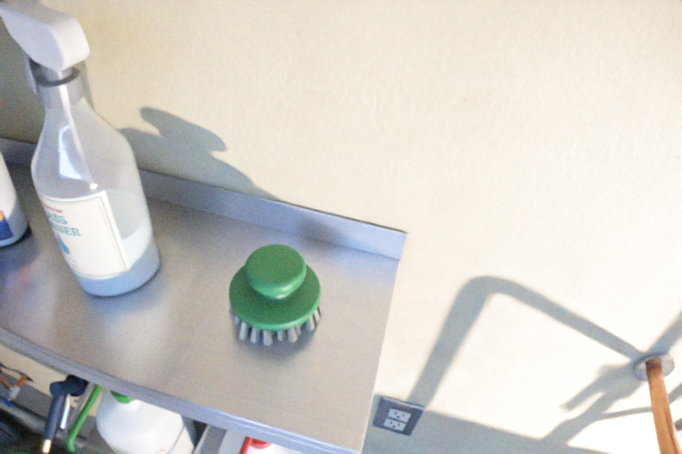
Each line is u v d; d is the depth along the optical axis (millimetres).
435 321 557
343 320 426
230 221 507
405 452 851
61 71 289
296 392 369
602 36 296
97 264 380
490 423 698
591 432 655
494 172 395
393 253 487
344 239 490
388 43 341
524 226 427
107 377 364
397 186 430
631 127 335
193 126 441
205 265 456
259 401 360
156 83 416
